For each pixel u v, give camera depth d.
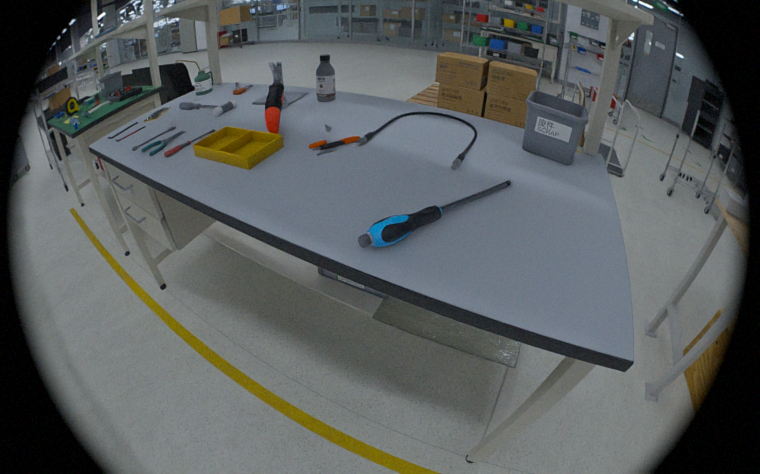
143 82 1.662
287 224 0.515
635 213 1.930
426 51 6.482
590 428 0.848
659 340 1.094
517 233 0.508
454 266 0.451
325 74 0.934
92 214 1.801
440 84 2.674
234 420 0.913
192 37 8.579
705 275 1.388
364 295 1.153
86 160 1.112
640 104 4.844
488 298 0.405
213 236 1.374
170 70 1.672
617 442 0.768
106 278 1.351
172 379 0.995
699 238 1.702
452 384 1.068
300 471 0.797
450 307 0.400
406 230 0.470
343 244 0.482
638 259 1.550
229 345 1.158
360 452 0.866
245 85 1.230
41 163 2.733
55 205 1.900
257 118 0.895
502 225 0.523
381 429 0.935
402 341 1.218
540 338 0.357
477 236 0.501
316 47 6.845
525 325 0.369
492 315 0.384
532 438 0.866
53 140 1.933
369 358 1.157
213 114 0.954
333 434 0.914
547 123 0.681
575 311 0.380
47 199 1.983
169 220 0.862
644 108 4.832
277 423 0.928
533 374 1.073
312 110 0.933
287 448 0.858
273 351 1.158
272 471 0.784
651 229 1.783
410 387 1.063
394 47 6.770
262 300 1.350
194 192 0.588
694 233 1.752
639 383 0.947
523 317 0.379
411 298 0.422
